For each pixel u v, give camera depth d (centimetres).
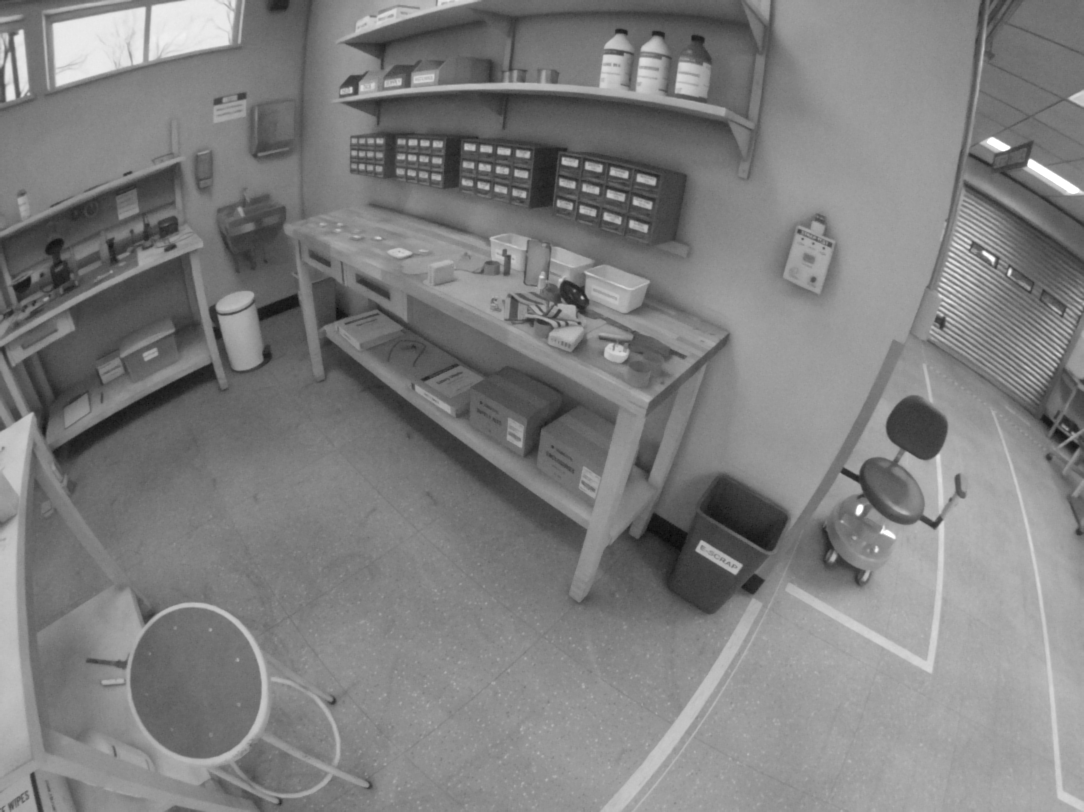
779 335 113.3
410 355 209.5
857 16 55.4
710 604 142.1
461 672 123.1
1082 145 85.1
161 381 190.7
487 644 132.5
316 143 231.8
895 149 68.6
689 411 137.4
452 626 136.4
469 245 161.0
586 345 107.1
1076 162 105.3
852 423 106.2
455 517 174.6
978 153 251.9
